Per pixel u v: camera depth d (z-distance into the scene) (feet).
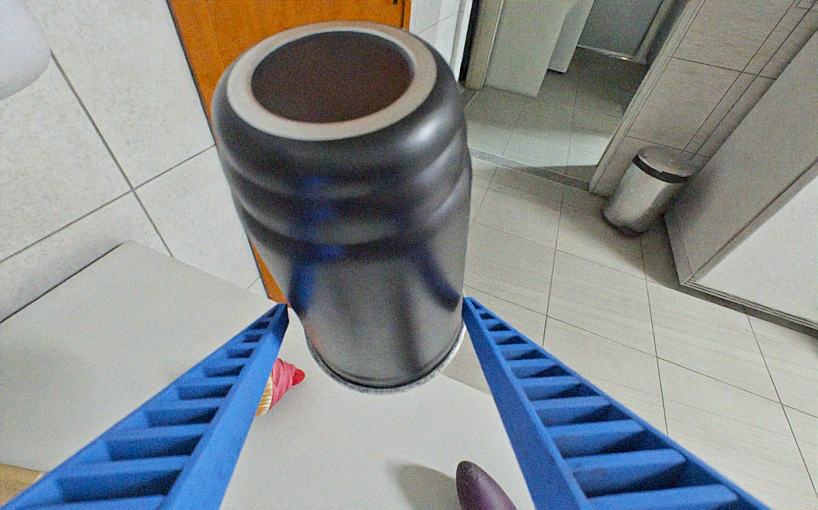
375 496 1.125
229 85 0.243
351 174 0.215
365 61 0.266
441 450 1.242
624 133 6.196
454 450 1.247
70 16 1.328
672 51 5.232
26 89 1.283
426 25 4.770
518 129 8.960
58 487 0.226
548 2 9.088
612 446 0.273
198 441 0.261
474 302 0.477
